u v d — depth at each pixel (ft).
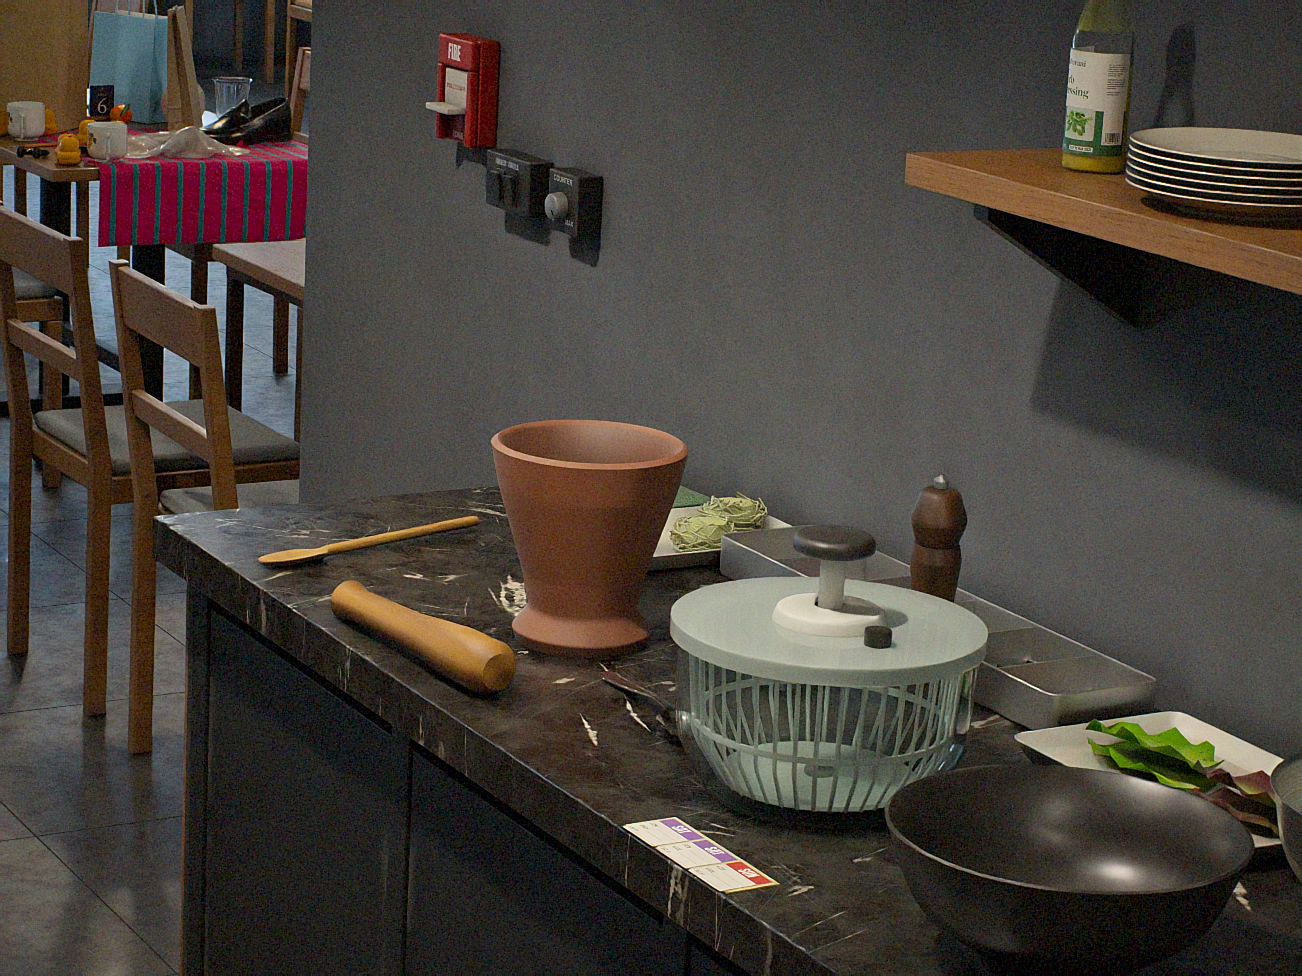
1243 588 9.726
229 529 11.603
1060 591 10.526
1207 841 8.126
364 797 10.550
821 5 11.485
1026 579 10.684
